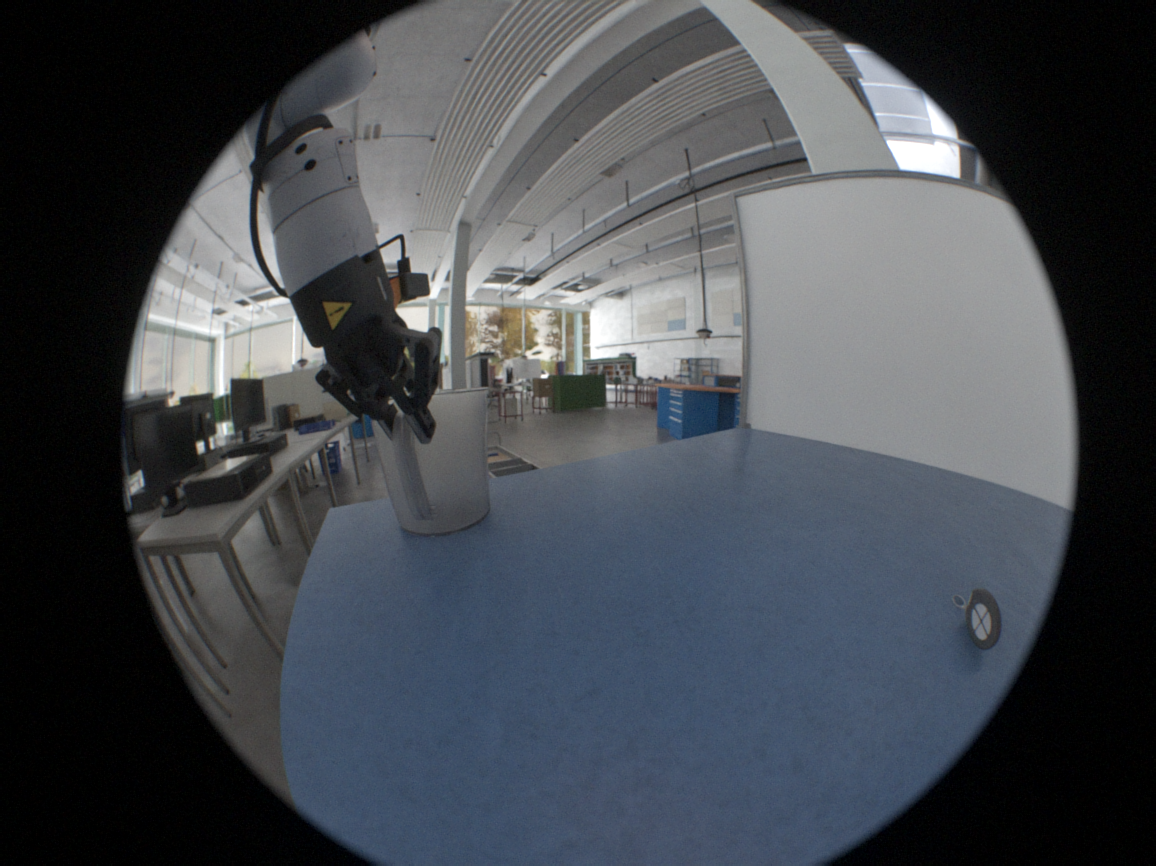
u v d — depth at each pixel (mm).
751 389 957
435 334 180
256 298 5619
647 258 12082
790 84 411
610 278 15288
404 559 249
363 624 153
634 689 135
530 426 6233
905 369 512
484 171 4337
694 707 117
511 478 503
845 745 56
